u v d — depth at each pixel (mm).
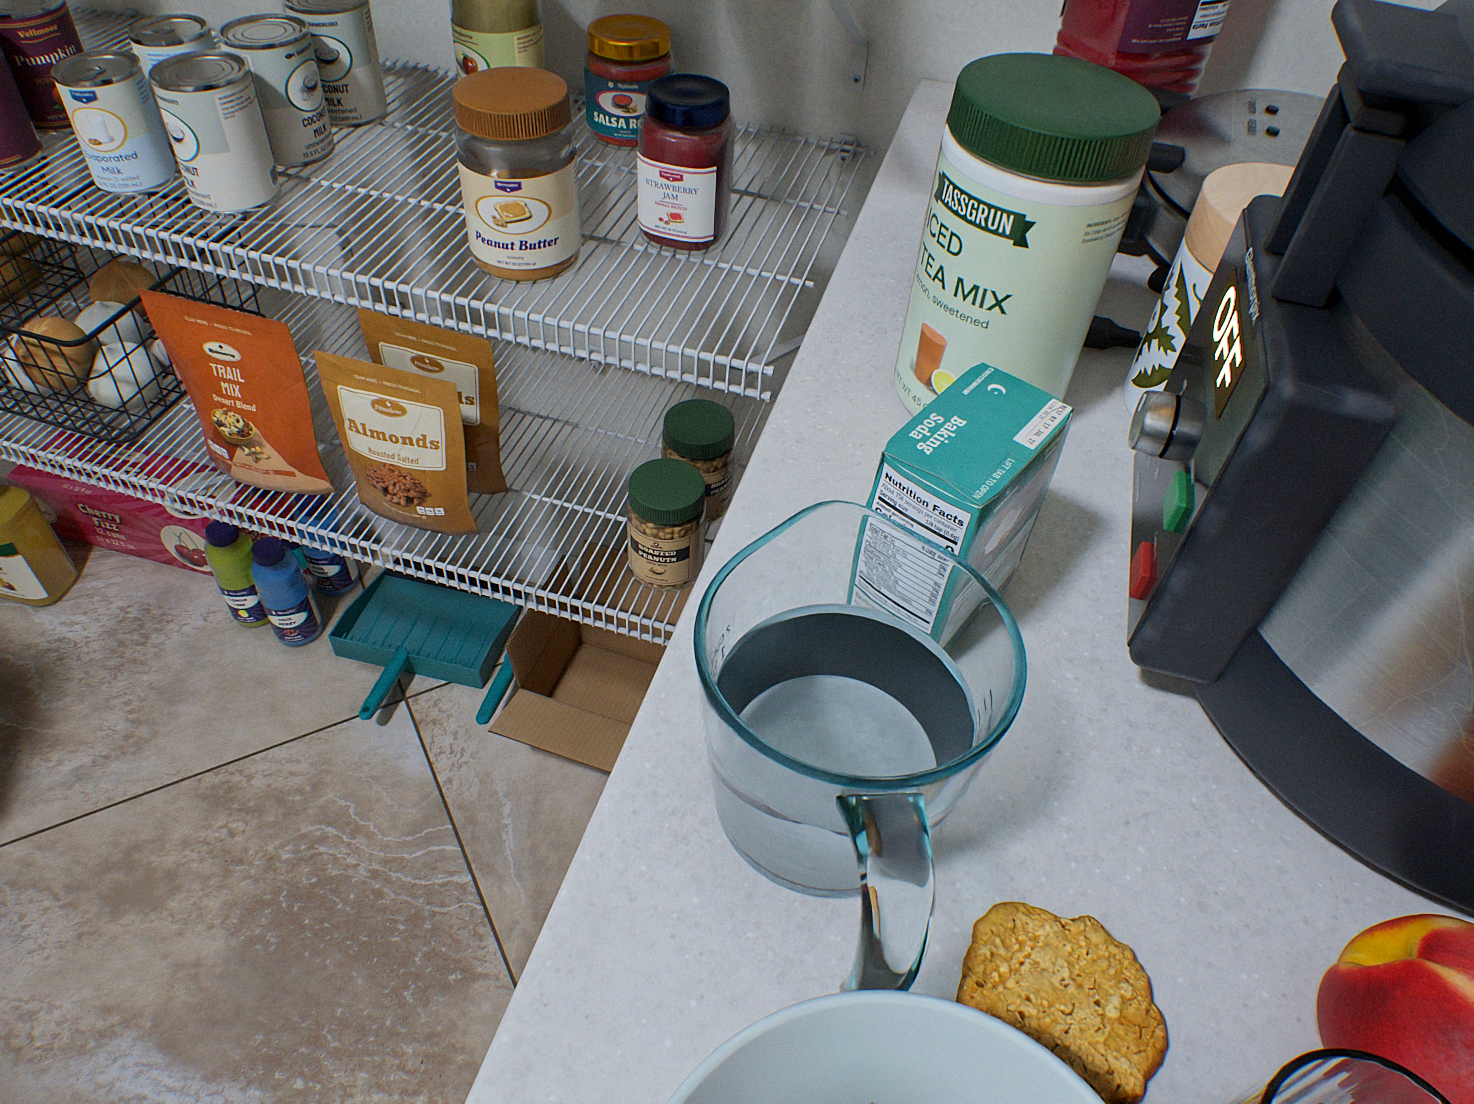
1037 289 512
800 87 1014
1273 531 374
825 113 1025
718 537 532
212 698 1504
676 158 795
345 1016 1208
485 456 1089
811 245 1133
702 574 513
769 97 1030
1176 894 408
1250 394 357
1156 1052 353
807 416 604
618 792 426
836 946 386
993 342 538
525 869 1352
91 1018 1183
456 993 1236
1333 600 371
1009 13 911
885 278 715
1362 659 367
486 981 1248
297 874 1326
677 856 408
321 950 1260
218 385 1025
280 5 1111
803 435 592
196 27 897
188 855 1333
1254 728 422
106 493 1611
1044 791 438
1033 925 383
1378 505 344
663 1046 357
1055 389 572
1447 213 299
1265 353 357
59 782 1392
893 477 411
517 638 1376
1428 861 383
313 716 1494
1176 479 418
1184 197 681
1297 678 396
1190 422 434
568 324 786
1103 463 592
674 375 789
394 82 1139
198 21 910
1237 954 392
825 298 693
